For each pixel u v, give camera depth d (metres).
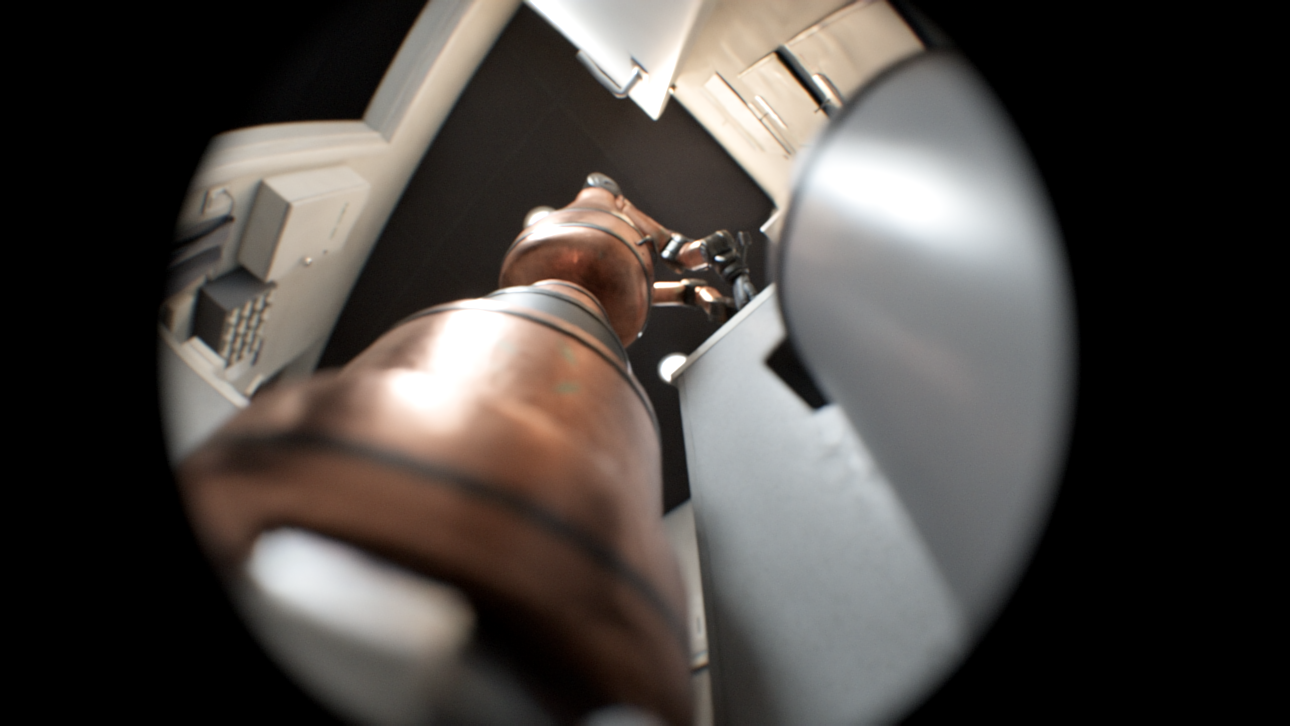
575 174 2.199
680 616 0.183
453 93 1.945
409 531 0.116
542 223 0.940
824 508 0.405
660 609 0.160
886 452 0.136
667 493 3.358
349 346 2.858
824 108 0.639
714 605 0.436
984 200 0.092
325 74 1.971
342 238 1.683
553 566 0.130
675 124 2.042
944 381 0.099
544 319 0.404
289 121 2.097
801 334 0.221
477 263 2.488
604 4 0.441
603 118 2.051
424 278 2.559
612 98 2.000
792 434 0.509
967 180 0.099
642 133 2.075
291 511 0.111
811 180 0.202
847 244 0.157
